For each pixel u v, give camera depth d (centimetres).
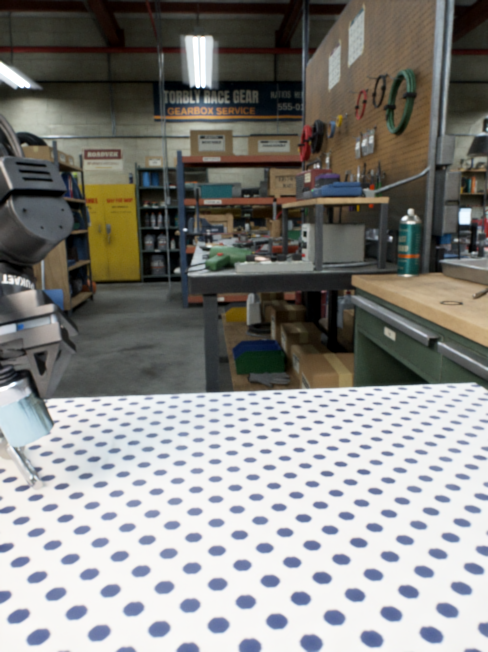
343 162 308.5
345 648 29.4
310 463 51.5
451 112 906.5
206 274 167.1
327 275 170.1
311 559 37.1
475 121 913.0
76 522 42.1
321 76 357.4
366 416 63.3
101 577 35.6
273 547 38.5
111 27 758.5
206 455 53.6
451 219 187.3
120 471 50.5
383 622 31.3
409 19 205.1
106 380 352.0
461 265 143.6
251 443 56.3
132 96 861.9
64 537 40.2
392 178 229.2
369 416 63.3
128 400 70.3
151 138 878.3
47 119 859.6
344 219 310.4
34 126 860.4
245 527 41.1
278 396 70.8
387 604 32.7
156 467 51.2
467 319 91.8
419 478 48.2
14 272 45.3
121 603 33.2
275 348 307.9
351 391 72.3
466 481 47.5
